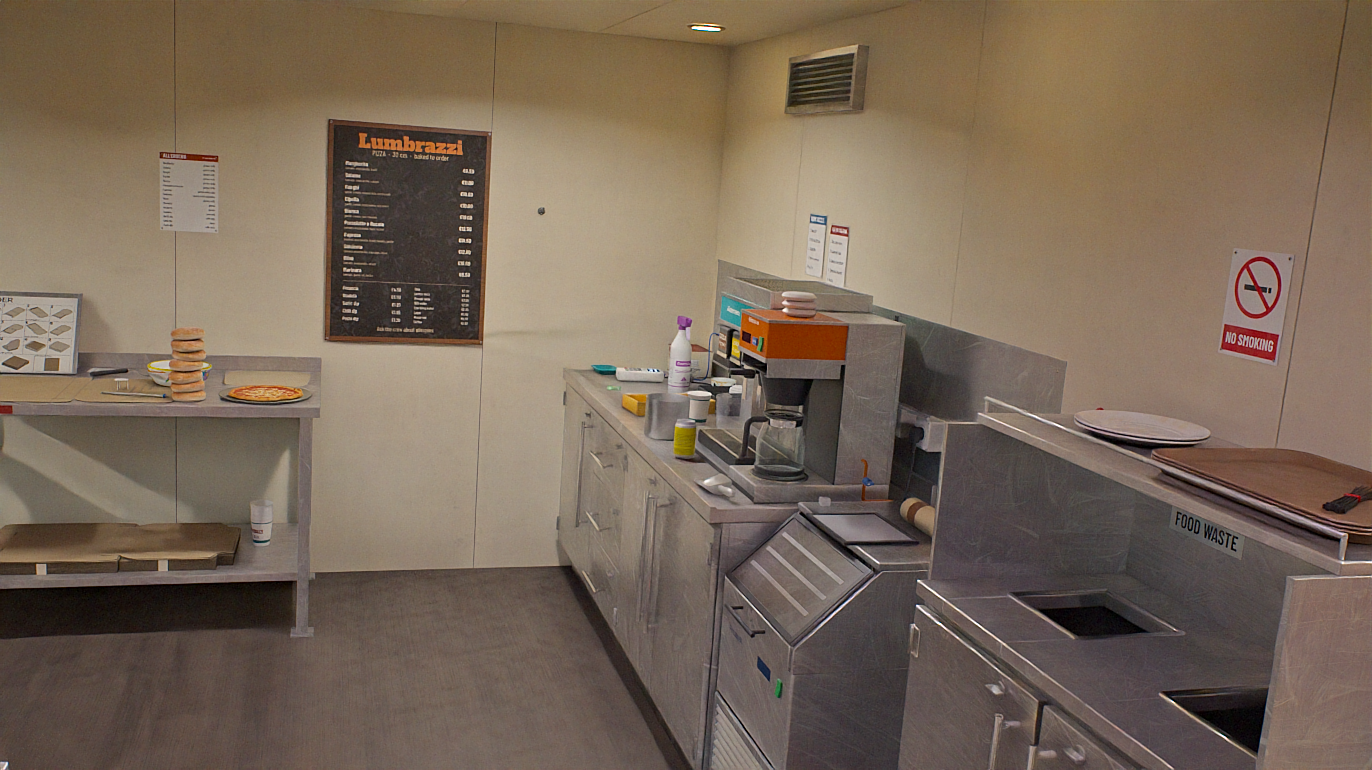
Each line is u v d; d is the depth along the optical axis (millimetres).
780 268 4492
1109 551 2500
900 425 3427
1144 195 2501
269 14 4561
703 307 5272
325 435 4917
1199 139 2346
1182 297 2385
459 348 5004
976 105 3155
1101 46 2649
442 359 4993
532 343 5087
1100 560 2498
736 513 3159
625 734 3778
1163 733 1768
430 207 4847
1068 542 2467
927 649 2351
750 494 3238
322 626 4453
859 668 2759
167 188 4573
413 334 4924
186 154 4569
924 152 3425
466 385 5042
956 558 2398
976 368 3129
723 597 3195
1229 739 1754
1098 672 1979
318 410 4200
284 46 4597
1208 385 2310
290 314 4788
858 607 2728
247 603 4622
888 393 3269
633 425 4081
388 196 4793
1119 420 2307
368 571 5065
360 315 4850
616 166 5046
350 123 4702
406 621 4557
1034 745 1925
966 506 2382
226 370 4739
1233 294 2248
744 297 3596
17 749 3424
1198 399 2336
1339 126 2022
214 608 4549
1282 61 2145
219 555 4353
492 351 5046
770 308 3394
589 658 4338
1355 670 1556
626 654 4022
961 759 2220
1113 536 2496
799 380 3226
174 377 4091
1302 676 1532
